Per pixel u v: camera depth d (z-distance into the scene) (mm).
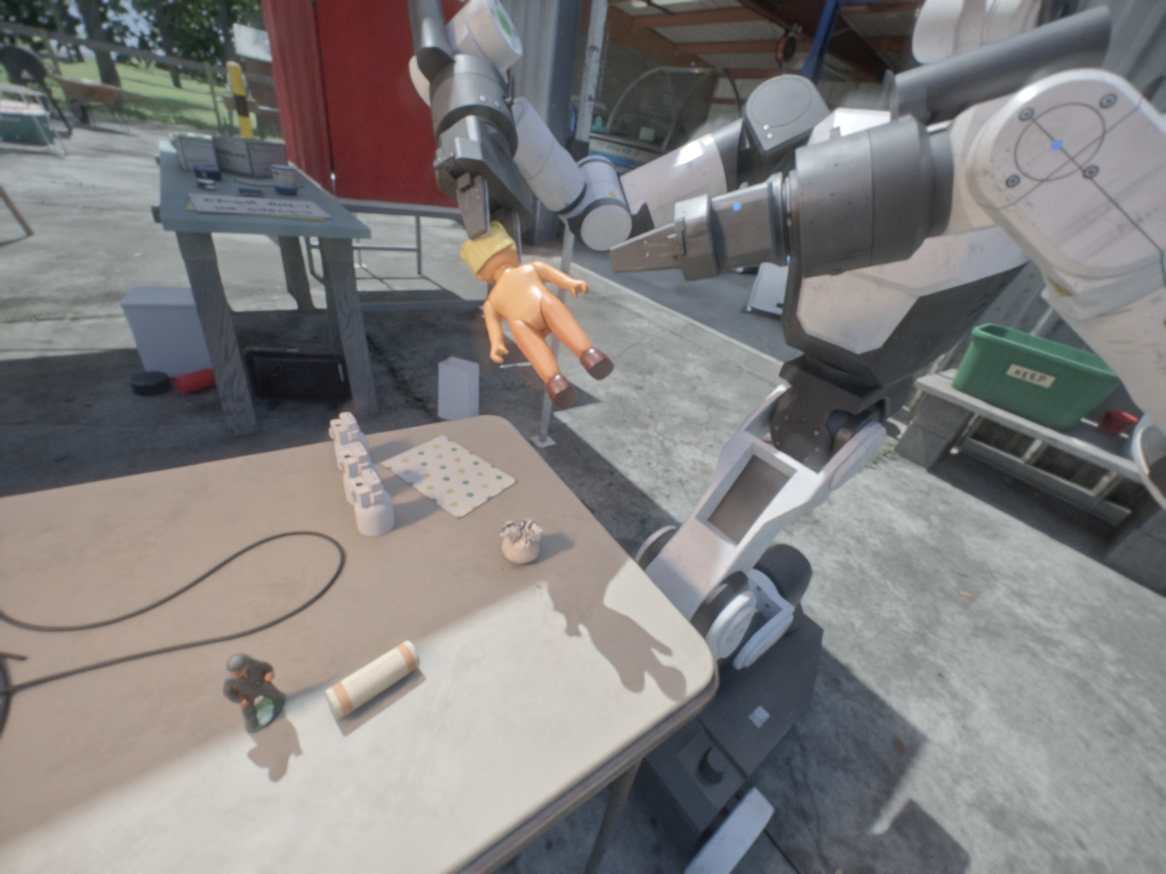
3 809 296
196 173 1769
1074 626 1636
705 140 664
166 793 315
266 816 314
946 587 1696
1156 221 226
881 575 1692
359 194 2204
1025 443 2513
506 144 486
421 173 2328
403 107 2142
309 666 401
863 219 286
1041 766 1181
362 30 1928
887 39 8648
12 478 1400
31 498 499
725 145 651
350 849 307
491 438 744
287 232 1423
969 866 971
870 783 1077
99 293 2570
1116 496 2285
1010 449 2565
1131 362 274
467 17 480
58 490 514
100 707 350
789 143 606
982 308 580
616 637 476
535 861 861
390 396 2168
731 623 691
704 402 2703
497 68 513
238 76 3589
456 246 5025
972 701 1308
